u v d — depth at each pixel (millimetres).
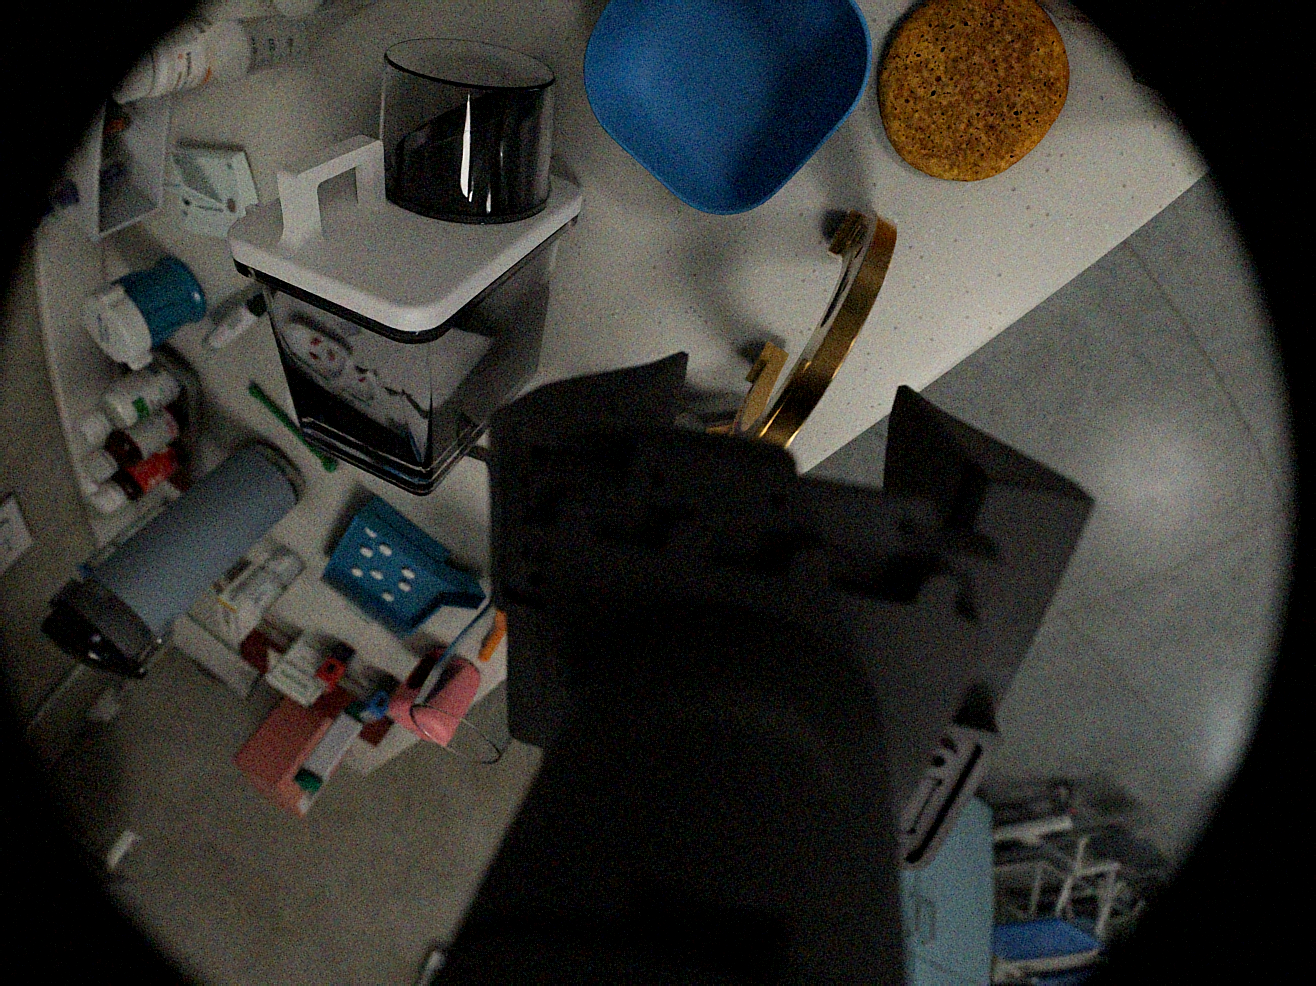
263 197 367
